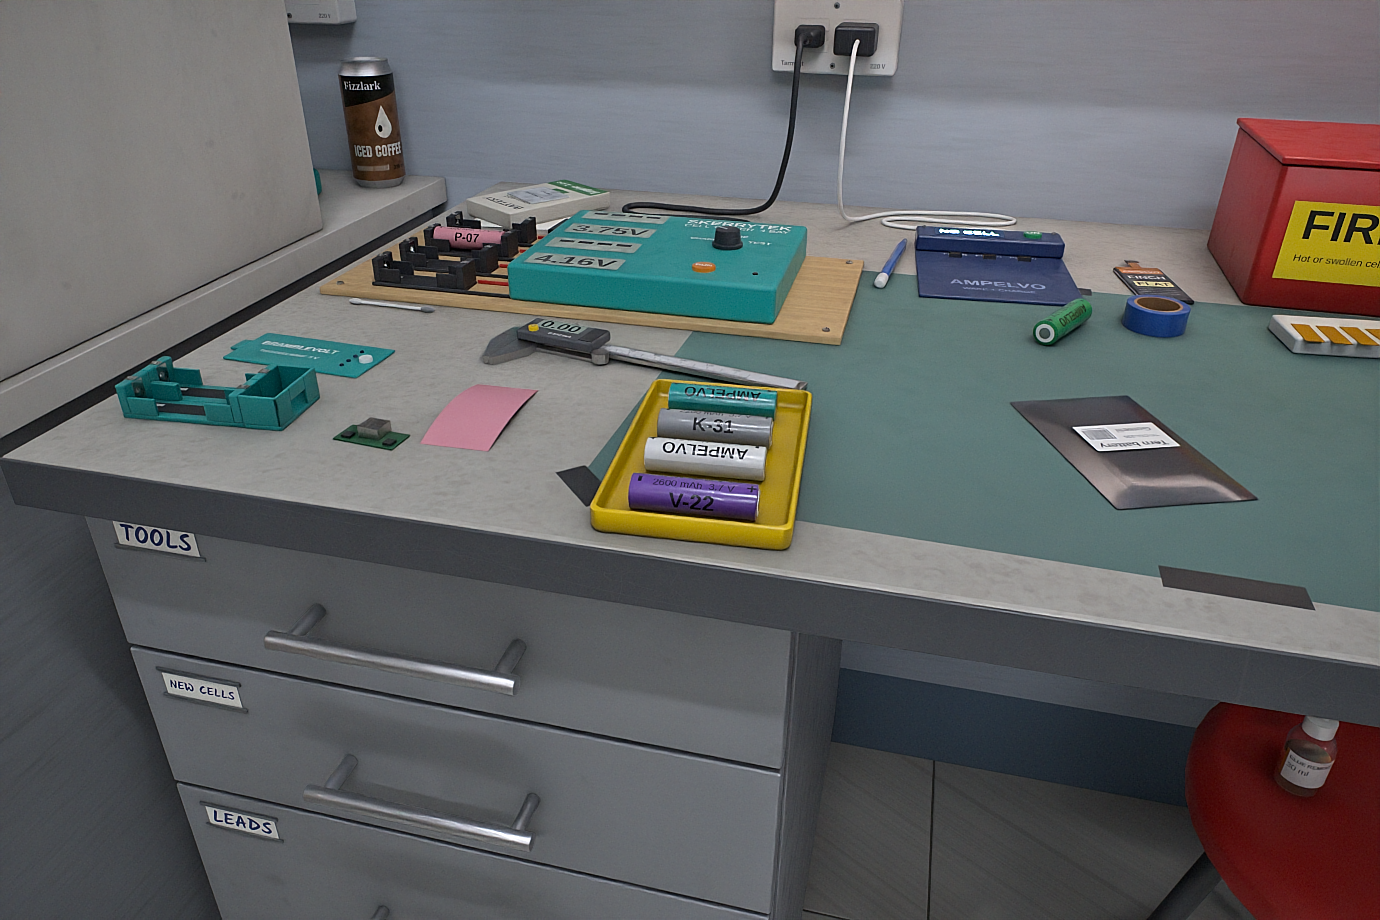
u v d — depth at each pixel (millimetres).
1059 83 952
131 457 548
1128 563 463
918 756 1394
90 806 752
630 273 728
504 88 1090
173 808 844
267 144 858
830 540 479
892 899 1193
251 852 723
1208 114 933
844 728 1404
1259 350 698
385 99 1061
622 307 740
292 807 688
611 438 572
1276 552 472
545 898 661
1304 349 689
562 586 487
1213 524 494
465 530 486
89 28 666
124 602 624
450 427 575
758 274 727
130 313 732
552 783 604
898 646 454
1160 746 1284
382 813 600
